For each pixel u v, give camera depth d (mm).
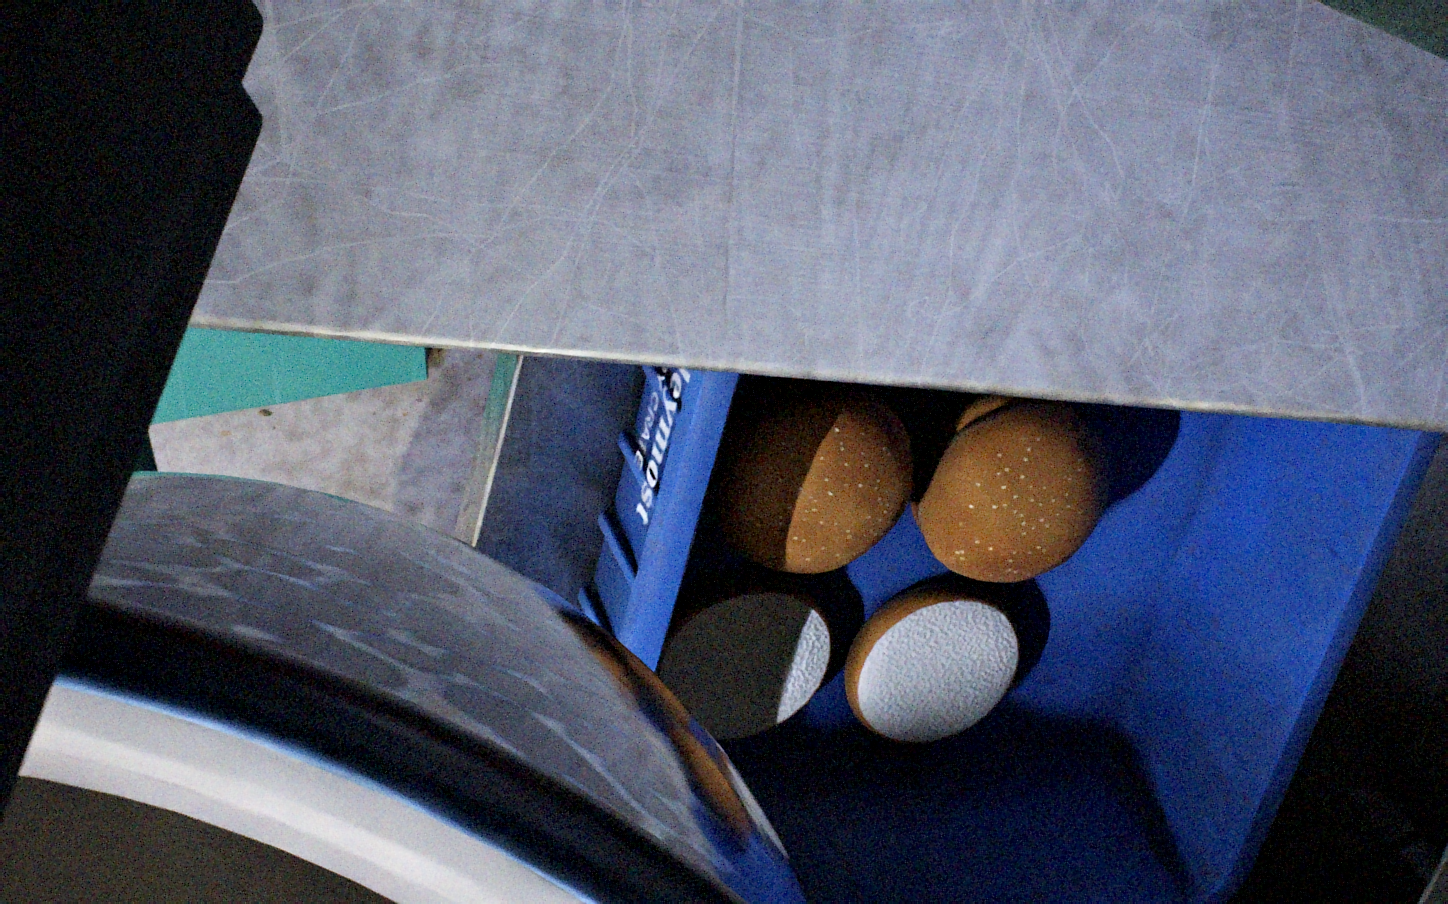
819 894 1251
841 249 328
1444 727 1529
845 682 1306
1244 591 1314
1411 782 1554
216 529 98
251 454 1365
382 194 302
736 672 1264
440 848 63
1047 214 336
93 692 62
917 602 1283
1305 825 1512
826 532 1188
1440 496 1397
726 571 1253
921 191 327
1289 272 355
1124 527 1326
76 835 145
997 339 344
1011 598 1327
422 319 313
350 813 63
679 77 307
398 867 64
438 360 1372
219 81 54
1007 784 1372
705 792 97
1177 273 349
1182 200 342
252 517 104
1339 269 358
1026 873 1310
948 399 1241
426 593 99
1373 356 369
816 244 326
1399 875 1456
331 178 299
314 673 64
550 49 299
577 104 304
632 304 322
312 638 82
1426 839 1538
